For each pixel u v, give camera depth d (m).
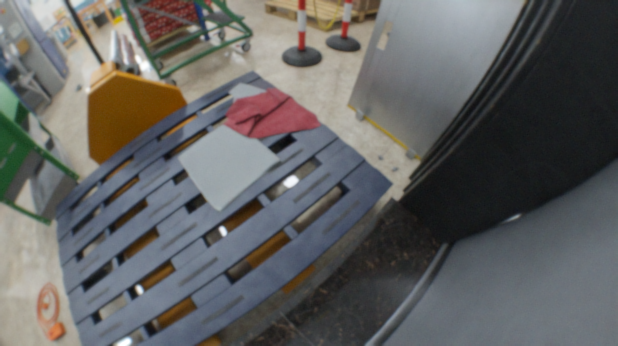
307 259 0.465
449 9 0.414
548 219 0.204
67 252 0.414
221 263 0.457
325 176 0.585
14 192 0.338
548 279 0.131
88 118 0.523
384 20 0.603
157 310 0.374
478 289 0.286
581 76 0.092
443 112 0.619
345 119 0.929
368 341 0.453
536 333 0.089
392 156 0.816
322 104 0.985
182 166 0.611
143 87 0.643
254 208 0.619
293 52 1.183
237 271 0.588
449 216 0.521
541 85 0.166
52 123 1.093
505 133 0.270
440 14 0.446
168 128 0.710
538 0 0.123
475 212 0.426
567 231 0.140
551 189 0.210
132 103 0.646
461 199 0.452
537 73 0.163
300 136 0.674
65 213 0.500
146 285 0.469
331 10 1.535
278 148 0.844
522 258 0.222
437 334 0.282
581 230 0.109
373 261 0.594
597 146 0.097
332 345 0.455
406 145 0.817
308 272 0.534
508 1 0.257
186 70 1.228
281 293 0.553
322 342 0.462
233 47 1.368
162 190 0.571
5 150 0.278
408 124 0.762
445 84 0.564
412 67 0.628
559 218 0.174
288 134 0.676
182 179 0.770
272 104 0.734
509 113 0.245
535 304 0.126
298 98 1.011
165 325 0.408
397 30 0.590
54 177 0.686
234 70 1.179
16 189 0.349
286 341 0.466
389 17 0.582
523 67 0.181
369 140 0.862
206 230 0.502
